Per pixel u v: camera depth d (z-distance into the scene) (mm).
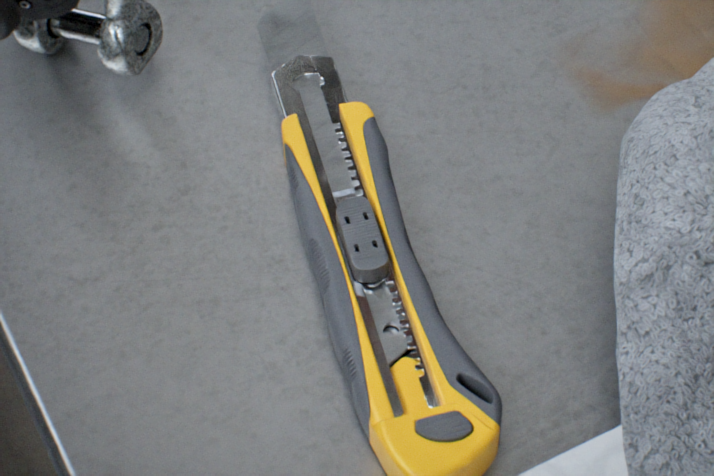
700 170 439
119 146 506
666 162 445
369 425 435
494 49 531
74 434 447
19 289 474
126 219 489
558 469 440
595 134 511
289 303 472
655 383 432
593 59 529
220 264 480
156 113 513
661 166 446
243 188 497
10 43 530
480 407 435
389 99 518
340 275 459
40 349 462
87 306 471
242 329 467
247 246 484
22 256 481
